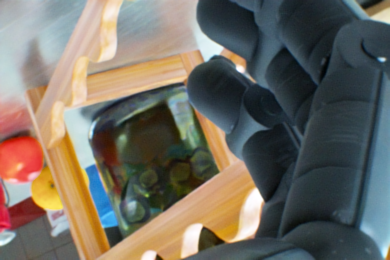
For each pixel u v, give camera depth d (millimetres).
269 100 181
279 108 180
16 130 767
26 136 782
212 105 183
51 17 528
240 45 171
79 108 780
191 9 624
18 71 606
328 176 111
